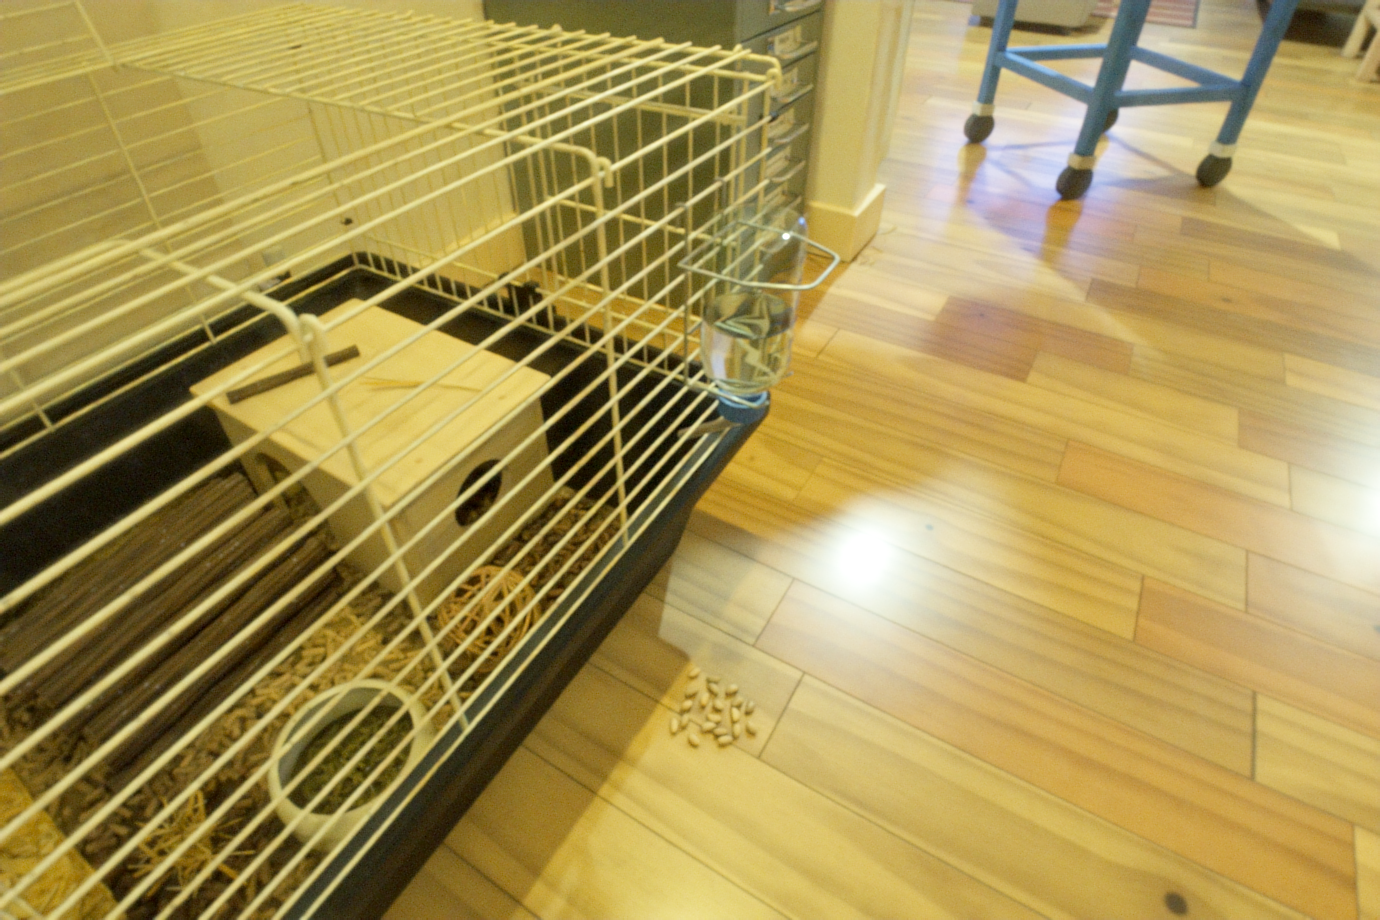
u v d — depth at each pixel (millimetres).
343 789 535
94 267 252
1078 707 602
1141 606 679
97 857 503
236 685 595
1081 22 2512
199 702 576
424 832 373
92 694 210
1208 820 527
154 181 657
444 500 626
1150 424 885
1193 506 777
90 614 550
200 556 598
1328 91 2056
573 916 492
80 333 216
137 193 648
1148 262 1215
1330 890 484
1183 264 1209
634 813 545
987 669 633
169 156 661
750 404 482
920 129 1762
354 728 570
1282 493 788
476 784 523
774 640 661
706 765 573
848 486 813
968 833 528
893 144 1679
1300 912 475
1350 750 562
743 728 597
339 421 262
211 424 738
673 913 492
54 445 625
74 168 599
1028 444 861
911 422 897
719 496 805
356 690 565
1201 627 658
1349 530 743
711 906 495
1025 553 733
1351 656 628
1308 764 555
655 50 888
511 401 649
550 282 1190
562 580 695
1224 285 1152
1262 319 1071
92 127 600
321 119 856
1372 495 782
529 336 741
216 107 749
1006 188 1469
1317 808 528
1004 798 546
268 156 816
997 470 828
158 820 245
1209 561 718
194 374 716
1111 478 813
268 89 436
